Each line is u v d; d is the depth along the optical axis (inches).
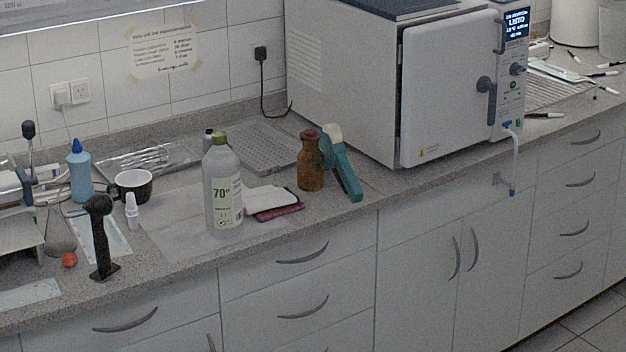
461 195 80.05
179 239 66.15
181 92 87.97
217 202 65.04
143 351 63.42
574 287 97.16
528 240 88.70
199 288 64.97
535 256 90.34
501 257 86.60
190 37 86.92
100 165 80.89
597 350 95.19
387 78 74.53
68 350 59.62
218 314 66.69
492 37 76.43
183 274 62.08
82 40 80.52
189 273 62.37
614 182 96.35
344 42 80.17
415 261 78.68
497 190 83.15
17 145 79.18
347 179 71.88
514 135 78.91
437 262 80.62
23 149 79.61
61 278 60.81
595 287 100.21
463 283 83.95
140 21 83.48
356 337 76.76
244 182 76.38
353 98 80.34
